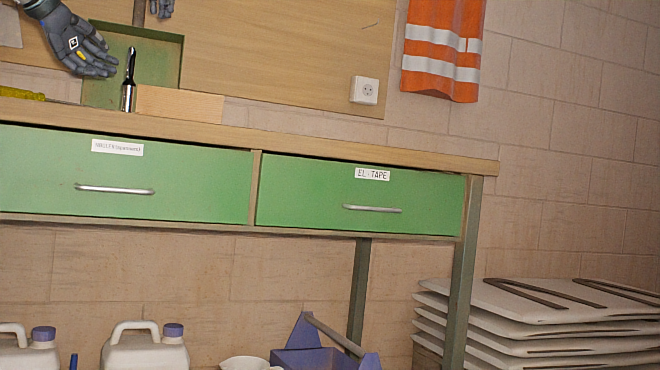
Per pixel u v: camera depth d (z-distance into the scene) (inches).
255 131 46.45
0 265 60.17
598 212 98.14
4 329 49.01
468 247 58.03
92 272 64.08
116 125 41.91
